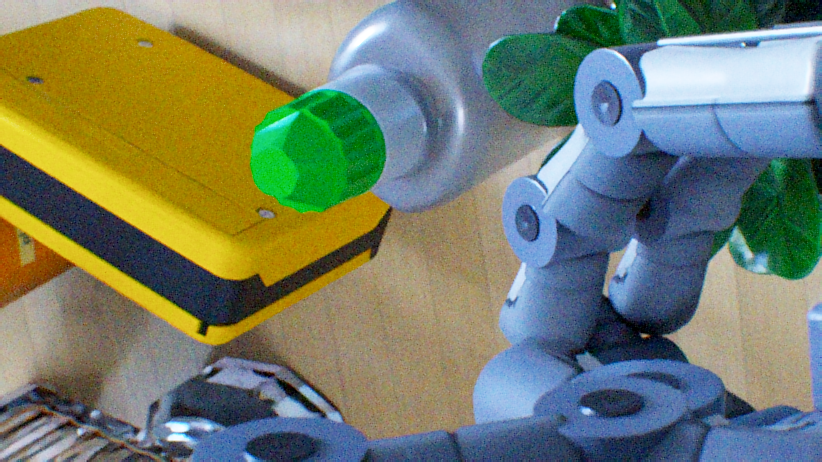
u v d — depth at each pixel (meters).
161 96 0.462
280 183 0.346
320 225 0.434
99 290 0.564
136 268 0.425
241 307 0.420
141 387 0.570
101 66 0.468
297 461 0.161
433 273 0.491
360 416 0.524
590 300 0.284
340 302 0.512
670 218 0.283
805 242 0.342
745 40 0.234
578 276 0.279
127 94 0.458
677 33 0.312
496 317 0.485
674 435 0.166
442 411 0.507
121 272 0.429
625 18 0.314
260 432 0.169
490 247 0.478
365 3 0.471
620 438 0.164
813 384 0.189
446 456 0.164
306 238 0.431
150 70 0.474
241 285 0.414
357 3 0.472
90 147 0.428
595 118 0.255
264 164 0.346
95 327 0.572
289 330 0.527
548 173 0.273
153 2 0.510
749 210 0.345
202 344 0.548
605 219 0.268
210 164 0.437
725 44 0.238
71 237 0.433
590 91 0.255
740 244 0.365
